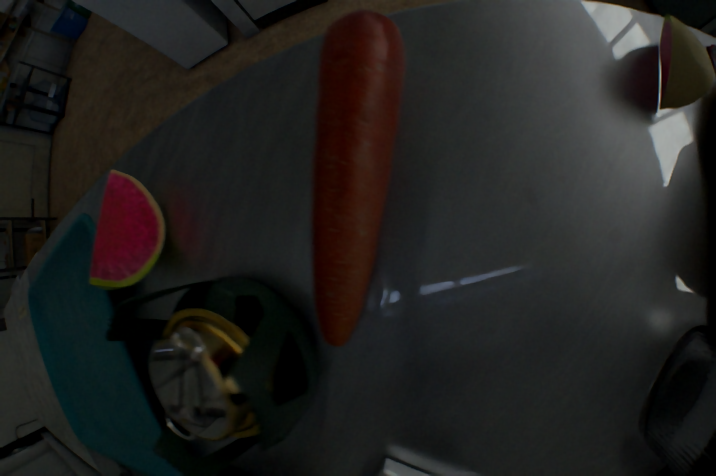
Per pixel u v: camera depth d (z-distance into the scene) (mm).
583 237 110
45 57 1272
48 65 1368
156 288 165
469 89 116
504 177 117
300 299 142
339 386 141
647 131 93
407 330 132
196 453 175
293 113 135
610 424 108
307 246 139
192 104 149
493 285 122
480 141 118
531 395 120
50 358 236
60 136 1604
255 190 143
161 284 163
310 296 140
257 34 1072
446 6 112
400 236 129
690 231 89
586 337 112
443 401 130
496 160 117
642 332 103
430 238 126
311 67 131
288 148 137
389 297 132
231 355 107
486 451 127
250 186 143
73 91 1547
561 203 111
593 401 112
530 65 107
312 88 132
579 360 113
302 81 133
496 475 126
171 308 163
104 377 195
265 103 138
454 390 129
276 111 137
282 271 143
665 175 92
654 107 88
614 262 106
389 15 120
